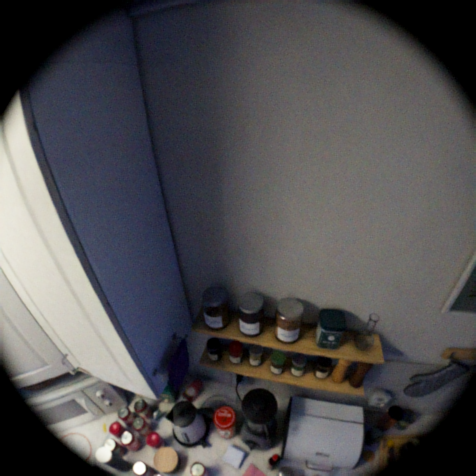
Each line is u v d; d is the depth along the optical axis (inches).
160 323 30.25
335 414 37.95
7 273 23.09
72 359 31.92
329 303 30.87
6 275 23.49
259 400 34.31
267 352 39.86
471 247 21.96
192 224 29.44
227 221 27.91
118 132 19.72
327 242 26.14
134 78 20.38
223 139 22.89
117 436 37.81
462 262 23.10
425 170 19.66
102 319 21.59
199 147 23.91
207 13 17.20
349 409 38.42
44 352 30.28
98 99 16.98
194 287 35.81
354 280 27.94
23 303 26.09
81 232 17.35
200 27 17.95
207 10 17.06
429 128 17.81
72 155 15.68
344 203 23.32
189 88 21.00
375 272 26.63
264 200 25.30
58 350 31.41
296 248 27.56
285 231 26.70
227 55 18.79
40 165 13.49
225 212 27.31
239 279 32.56
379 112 18.32
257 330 31.70
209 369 48.54
